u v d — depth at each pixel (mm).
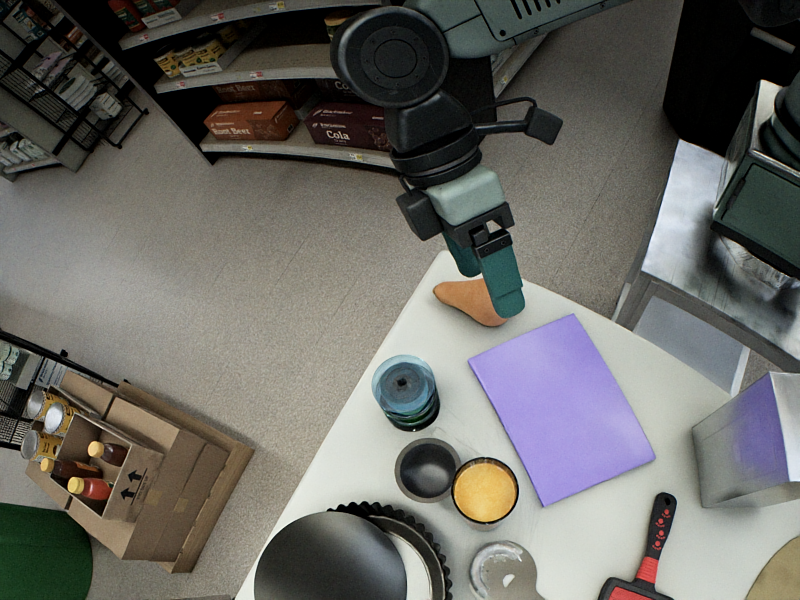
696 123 634
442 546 566
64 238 1906
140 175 1669
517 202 1054
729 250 404
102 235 1774
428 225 268
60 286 1904
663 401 434
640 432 444
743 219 315
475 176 212
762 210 278
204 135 1330
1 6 667
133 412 1192
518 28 111
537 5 94
